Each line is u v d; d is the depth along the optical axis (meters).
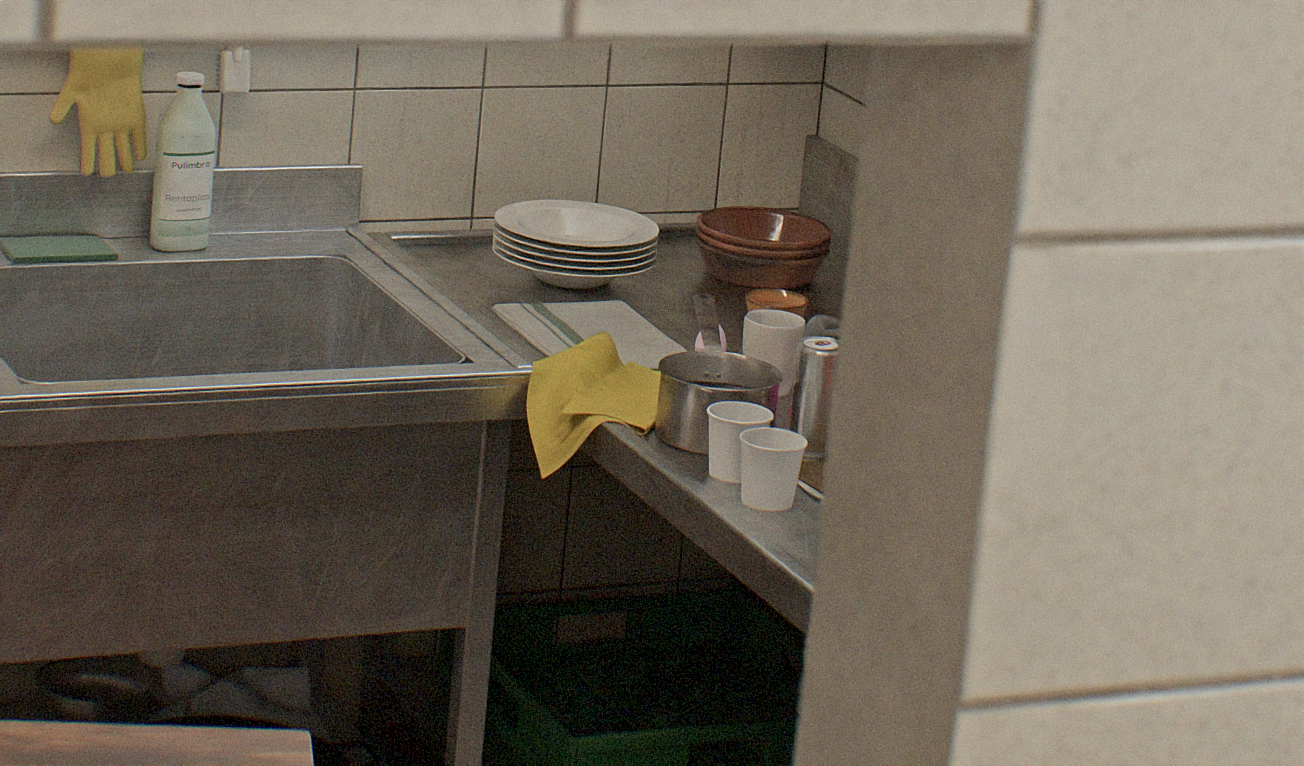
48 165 5.260
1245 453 1.185
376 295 5.200
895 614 1.197
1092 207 1.139
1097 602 1.175
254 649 5.574
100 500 4.676
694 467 4.610
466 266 5.400
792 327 4.893
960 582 1.159
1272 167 1.163
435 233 5.508
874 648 1.210
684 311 5.274
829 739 1.239
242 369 5.301
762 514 4.462
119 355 5.219
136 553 4.714
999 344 1.136
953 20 1.102
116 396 4.619
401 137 5.475
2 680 5.417
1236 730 1.211
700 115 5.673
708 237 5.436
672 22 1.064
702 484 4.550
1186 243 1.157
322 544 4.819
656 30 1.063
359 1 1.023
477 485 4.893
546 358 4.892
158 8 0.999
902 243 1.191
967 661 1.160
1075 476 1.160
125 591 4.720
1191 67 1.142
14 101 5.217
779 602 4.261
